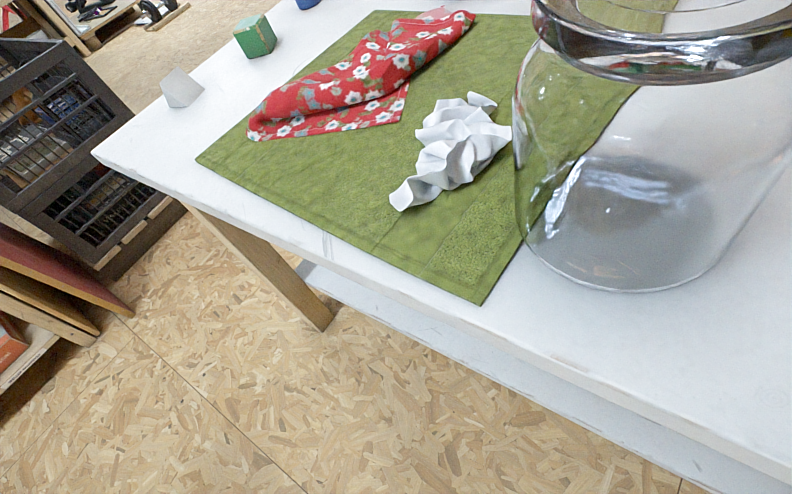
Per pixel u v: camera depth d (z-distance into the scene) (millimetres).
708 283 204
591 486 617
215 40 2392
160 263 1256
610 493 605
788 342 179
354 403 804
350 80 374
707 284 204
